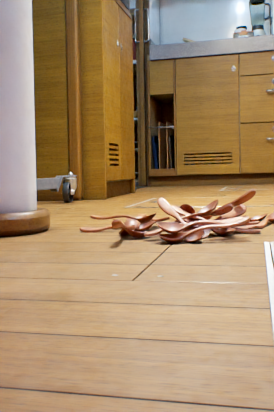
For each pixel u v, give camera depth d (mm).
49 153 2668
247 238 1078
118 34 2917
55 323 517
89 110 2647
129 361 409
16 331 494
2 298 626
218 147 4171
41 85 2664
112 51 2791
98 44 2622
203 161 4207
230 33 4729
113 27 2815
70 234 1237
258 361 400
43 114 2668
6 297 631
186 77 4213
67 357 421
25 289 671
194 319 516
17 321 528
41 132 2675
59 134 2651
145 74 4363
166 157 4636
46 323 518
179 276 722
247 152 4116
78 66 2617
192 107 4210
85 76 2645
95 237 1168
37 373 390
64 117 2640
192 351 426
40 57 2660
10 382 375
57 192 2657
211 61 4158
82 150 2664
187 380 369
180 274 735
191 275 726
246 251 915
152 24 4546
